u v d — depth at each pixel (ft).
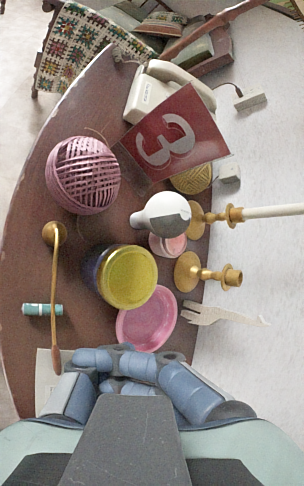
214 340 1.160
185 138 0.602
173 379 0.183
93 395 0.169
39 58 1.137
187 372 0.189
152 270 0.580
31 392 0.380
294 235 0.906
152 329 0.861
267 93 1.133
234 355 1.002
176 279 1.031
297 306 0.794
